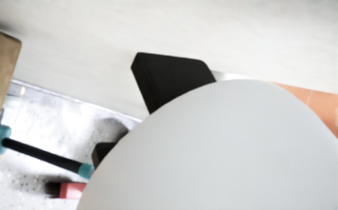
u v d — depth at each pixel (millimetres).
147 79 97
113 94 693
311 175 62
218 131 69
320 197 60
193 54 207
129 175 73
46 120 1534
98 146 122
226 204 61
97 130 1815
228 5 125
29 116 1459
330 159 66
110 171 78
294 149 66
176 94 97
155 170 70
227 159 65
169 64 104
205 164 66
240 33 150
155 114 79
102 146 122
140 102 702
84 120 1723
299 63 169
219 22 144
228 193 62
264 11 122
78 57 345
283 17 123
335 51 141
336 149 70
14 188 1475
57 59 405
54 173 1636
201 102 74
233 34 153
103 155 120
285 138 67
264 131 67
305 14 116
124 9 162
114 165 78
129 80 408
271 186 61
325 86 197
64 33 252
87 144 1776
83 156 1770
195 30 162
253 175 63
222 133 68
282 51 158
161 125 75
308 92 257
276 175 62
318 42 137
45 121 1530
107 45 250
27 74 827
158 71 100
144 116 1375
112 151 82
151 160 71
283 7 115
